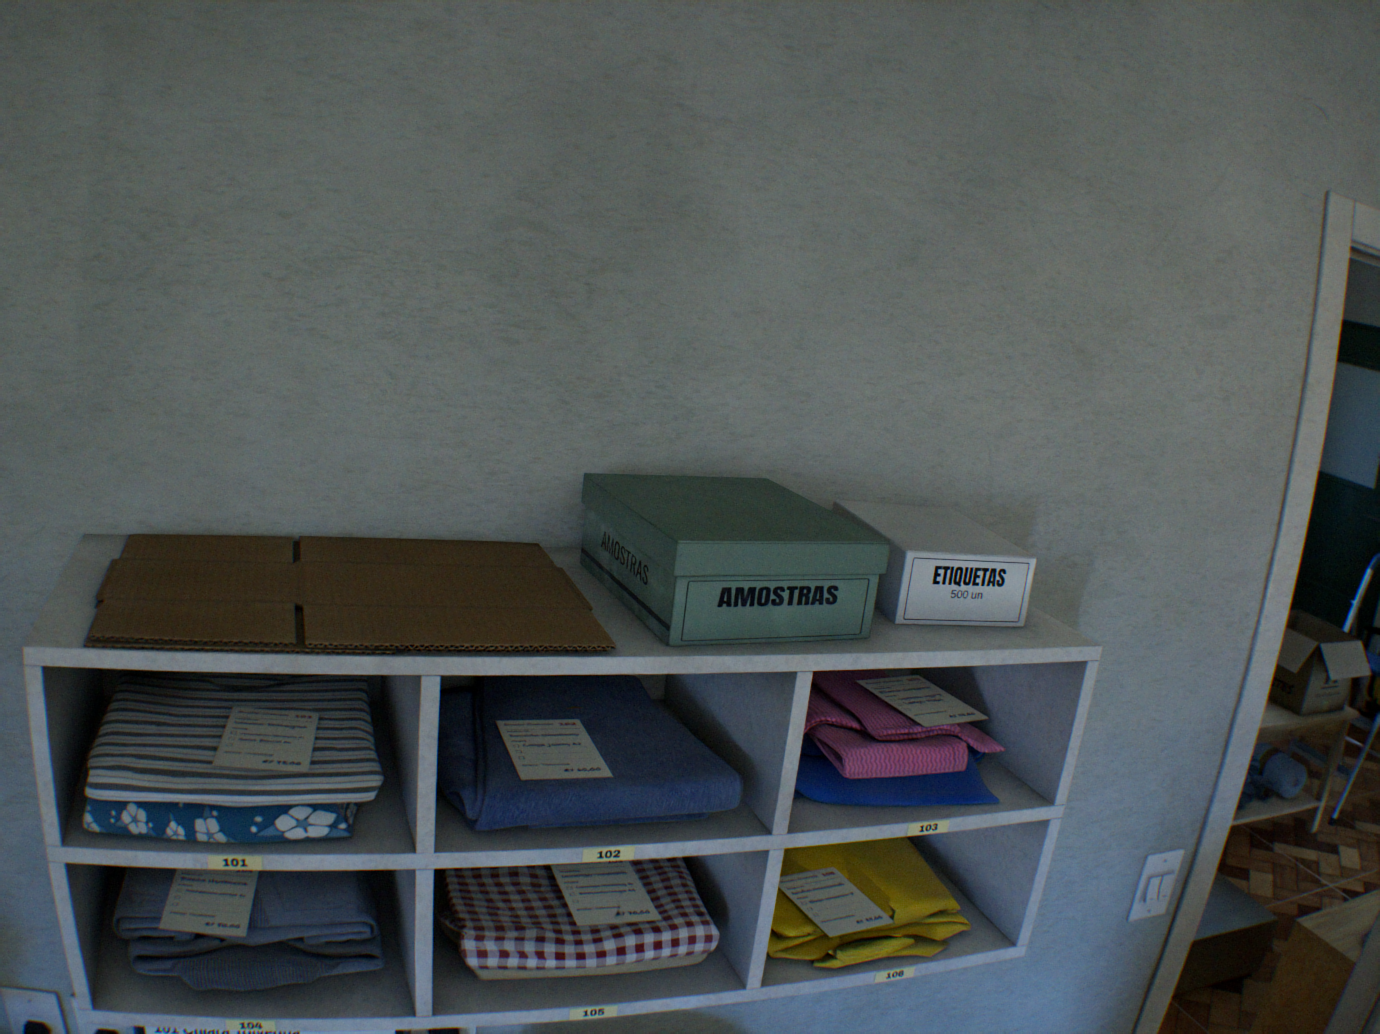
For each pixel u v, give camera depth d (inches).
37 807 42.67
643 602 39.62
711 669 37.42
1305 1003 101.43
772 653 38.21
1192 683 62.41
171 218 39.44
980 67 48.73
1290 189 56.55
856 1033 60.58
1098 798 62.04
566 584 41.66
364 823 36.89
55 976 44.47
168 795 32.95
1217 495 59.54
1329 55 55.62
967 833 49.80
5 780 41.90
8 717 41.44
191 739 36.16
